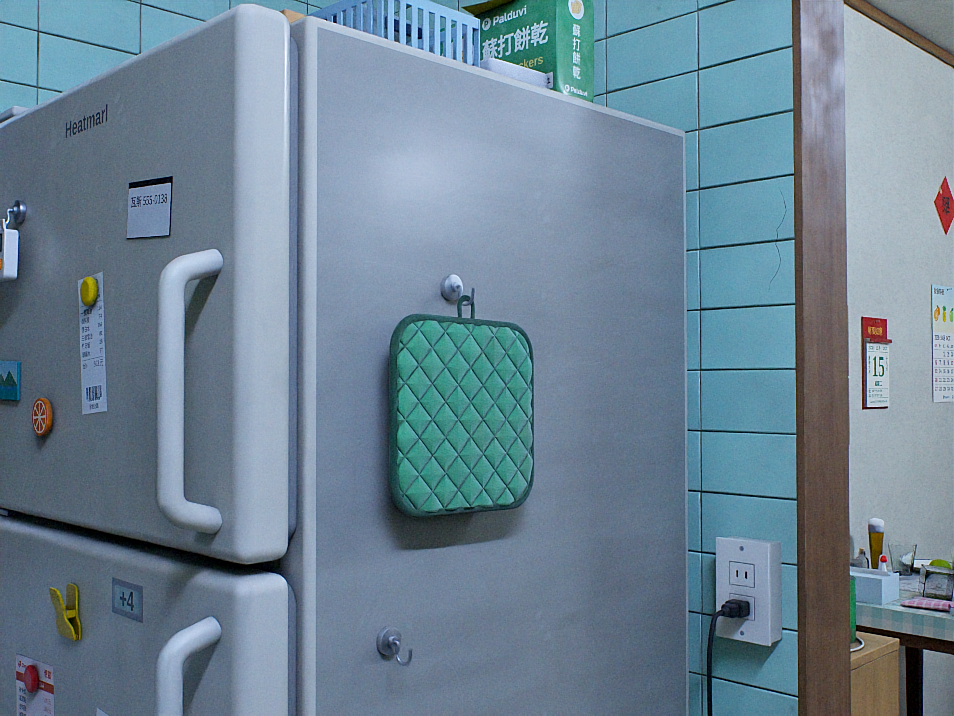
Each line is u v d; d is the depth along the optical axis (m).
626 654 1.188
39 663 1.112
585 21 1.168
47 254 1.114
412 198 0.965
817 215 1.264
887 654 1.534
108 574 0.996
